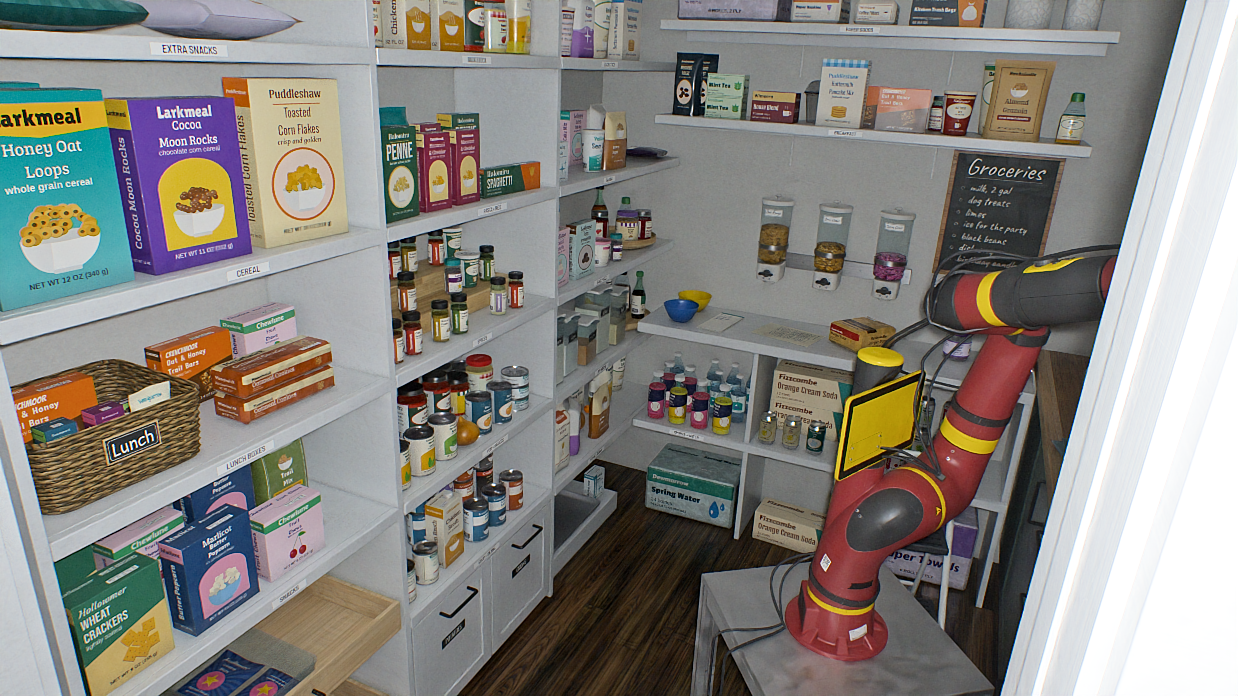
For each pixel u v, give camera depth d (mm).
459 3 1864
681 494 3325
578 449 2928
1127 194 2599
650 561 3060
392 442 1844
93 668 1292
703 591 1796
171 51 1178
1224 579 217
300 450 1876
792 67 2914
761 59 2952
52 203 1105
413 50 1655
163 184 1250
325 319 1815
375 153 1614
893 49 2758
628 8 2697
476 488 2587
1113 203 2623
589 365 2847
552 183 2323
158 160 1235
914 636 1628
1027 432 2913
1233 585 217
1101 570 261
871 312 3064
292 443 1854
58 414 1334
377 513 1878
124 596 1320
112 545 1482
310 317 1833
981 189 2764
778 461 3423
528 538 2597
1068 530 319
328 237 1576
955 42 2656
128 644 1344
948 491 1482
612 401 3393
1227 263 212
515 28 2118
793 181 3037
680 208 3262
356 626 2004
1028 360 1405
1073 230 2695
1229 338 203
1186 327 221
